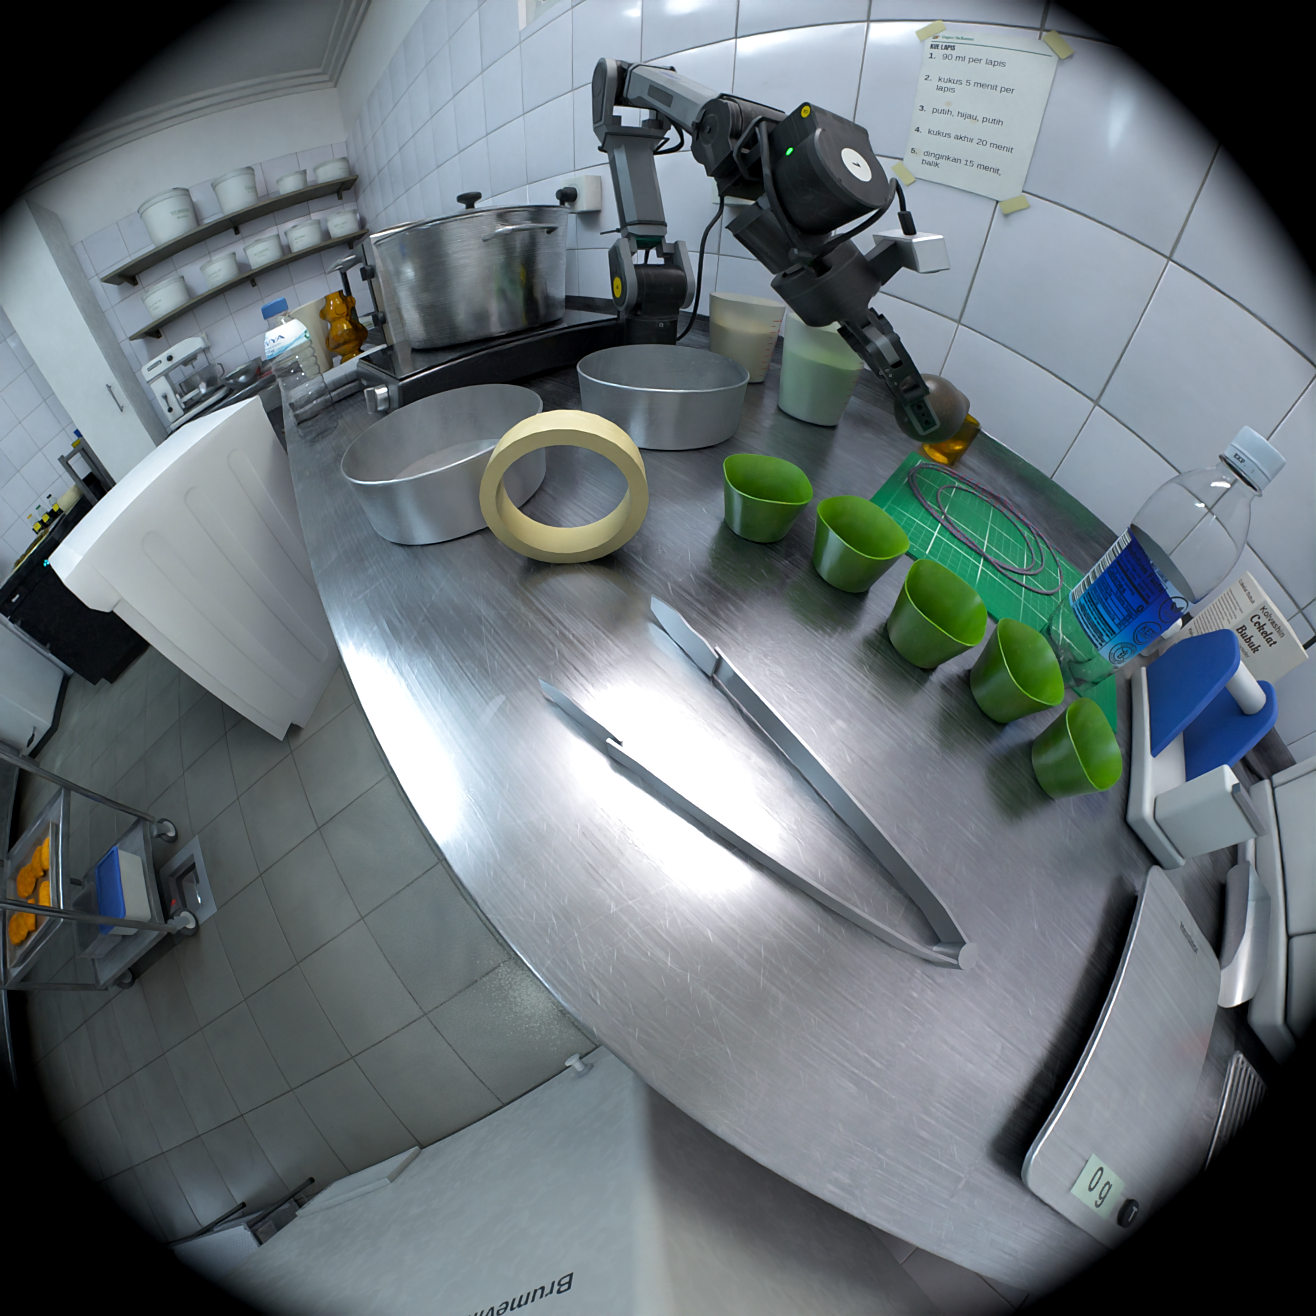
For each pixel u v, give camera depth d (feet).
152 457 1.748
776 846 0.517
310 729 3.393
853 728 0.619
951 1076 0.264
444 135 1.586
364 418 1.377
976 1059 0.270
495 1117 1.442
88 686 3.262
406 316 1.158
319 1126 1.137
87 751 2.602
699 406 0.965
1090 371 0.665
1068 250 0.440
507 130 1.360
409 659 0.680
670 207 1.413
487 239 0.892
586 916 0.462
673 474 1.010
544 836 0.523
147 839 1.930
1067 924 0.363
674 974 0.417
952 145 0.431
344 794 3.057
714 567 0.816
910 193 0.698
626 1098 1.068
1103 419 0.723
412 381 1.111
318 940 2.238
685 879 0.493
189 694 3.465
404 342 1.498
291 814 2.862
